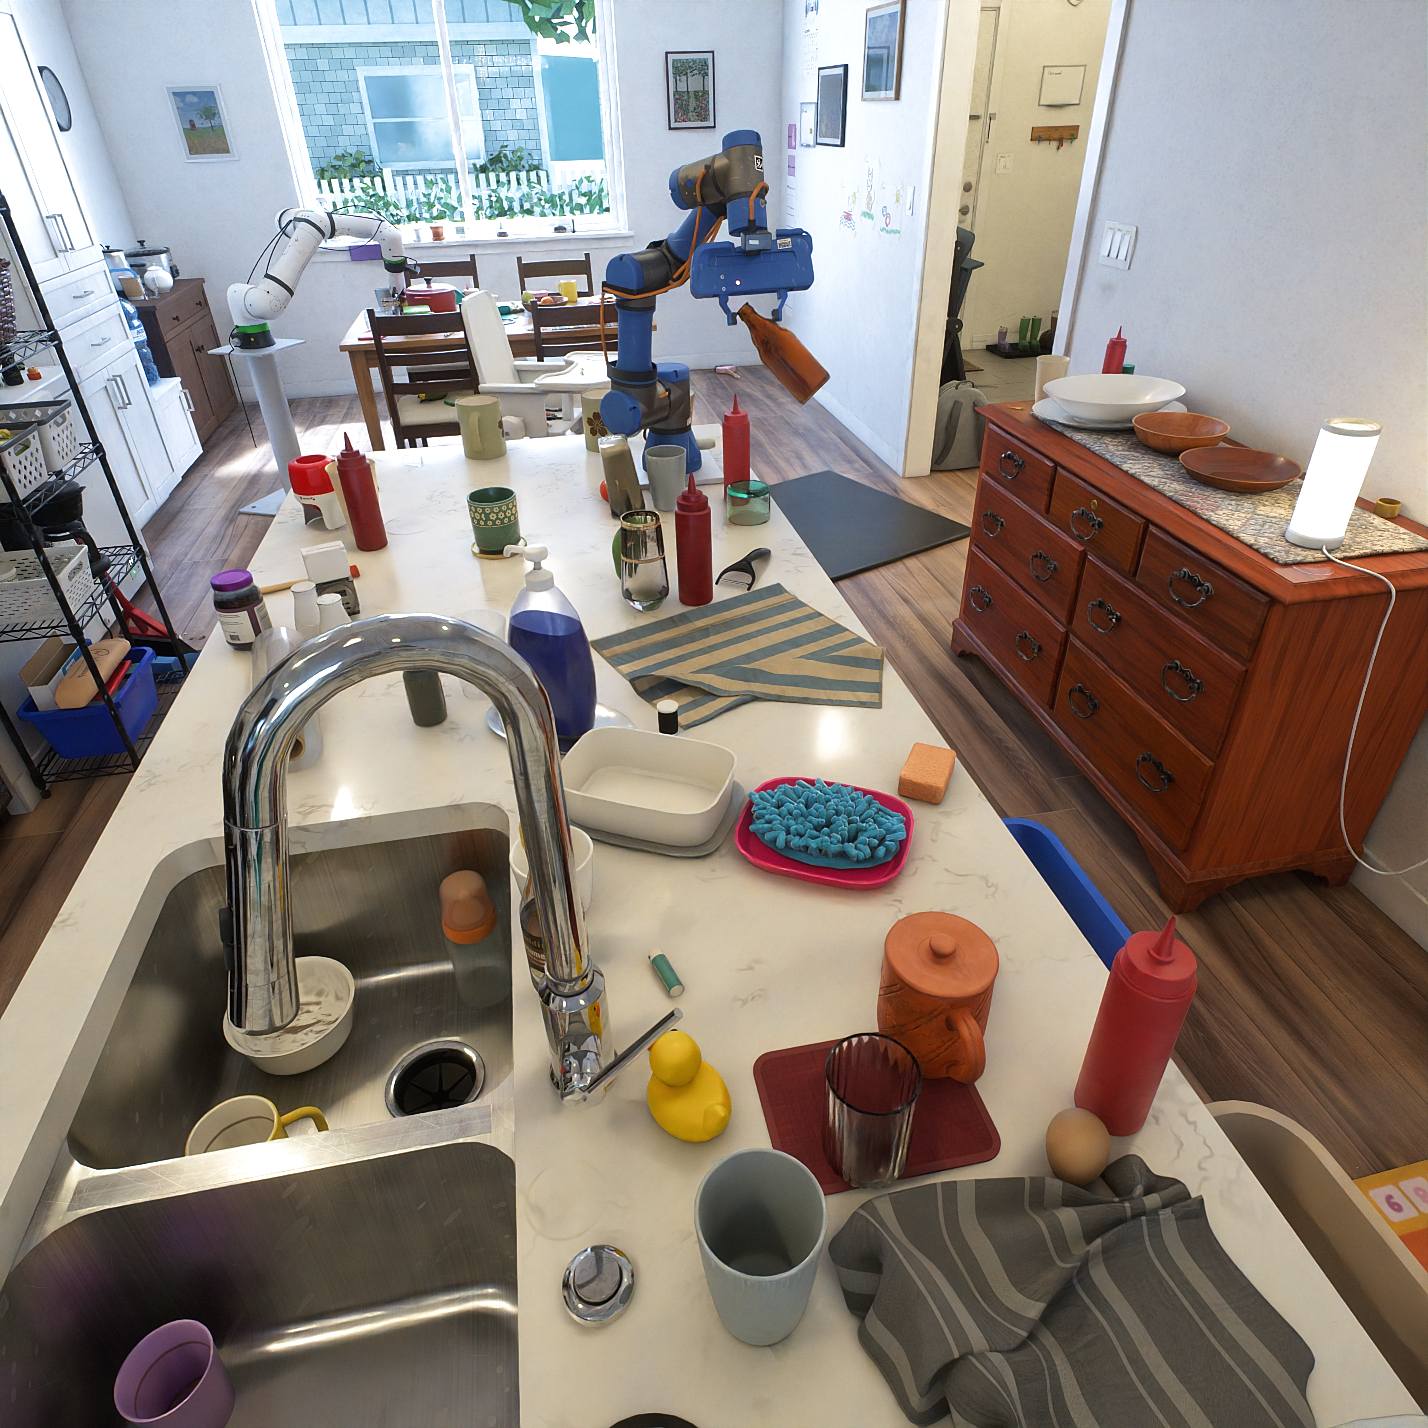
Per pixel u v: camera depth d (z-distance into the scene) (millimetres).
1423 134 1800
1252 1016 1880
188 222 5575
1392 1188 1572
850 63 4622
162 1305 782
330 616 1308
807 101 5331
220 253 5691
